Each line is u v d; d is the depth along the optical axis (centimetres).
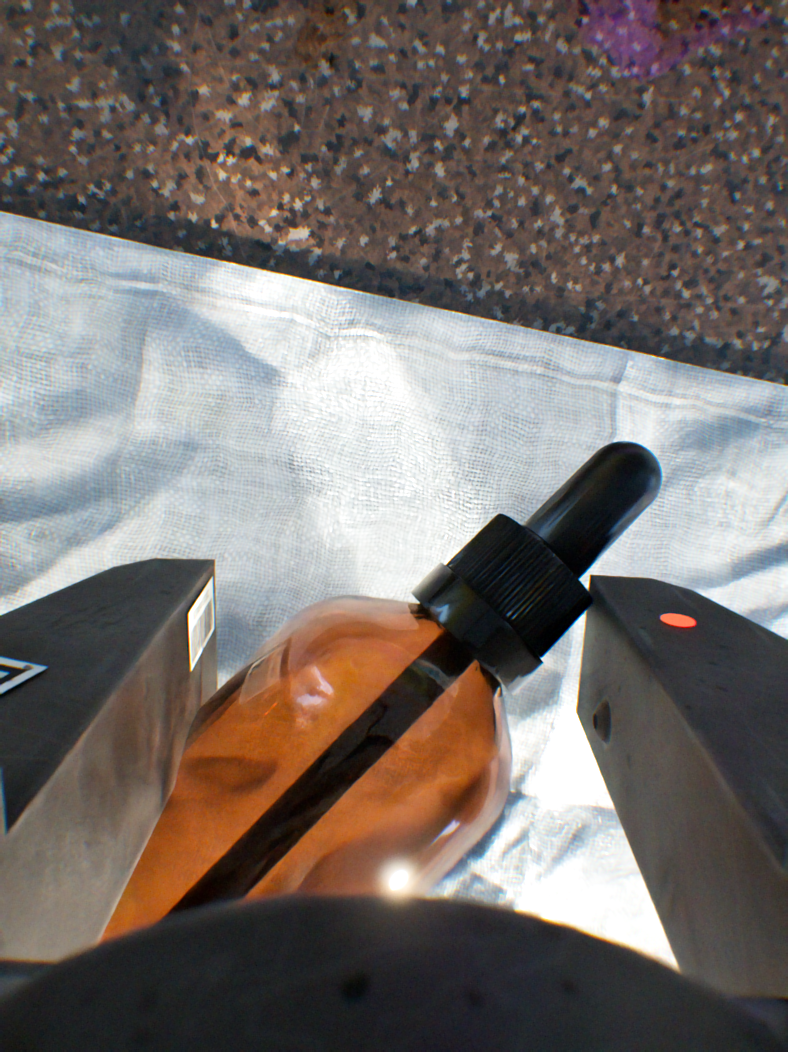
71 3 14.1
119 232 14.4
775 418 15.7
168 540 14.7
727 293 15.6
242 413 14.7
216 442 14.7
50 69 14.1
